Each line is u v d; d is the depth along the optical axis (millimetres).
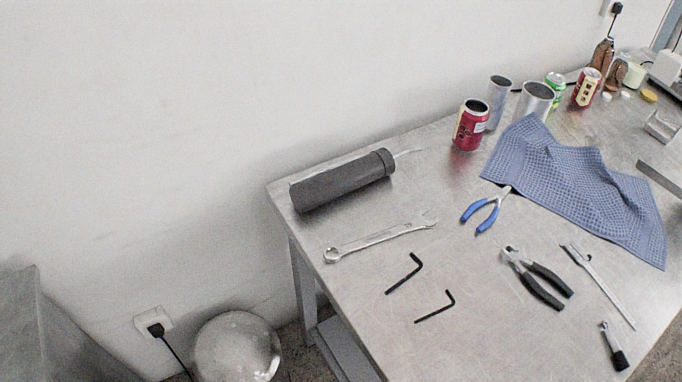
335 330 1231
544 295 627
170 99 635
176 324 1068
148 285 901
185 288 983
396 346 583
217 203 850
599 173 855
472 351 575
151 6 518
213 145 746
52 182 600
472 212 760
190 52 600
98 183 657
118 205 711
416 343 586
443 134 939
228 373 931
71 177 617
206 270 980
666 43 2185
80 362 665
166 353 1143
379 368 562
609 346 564
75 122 563
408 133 938
